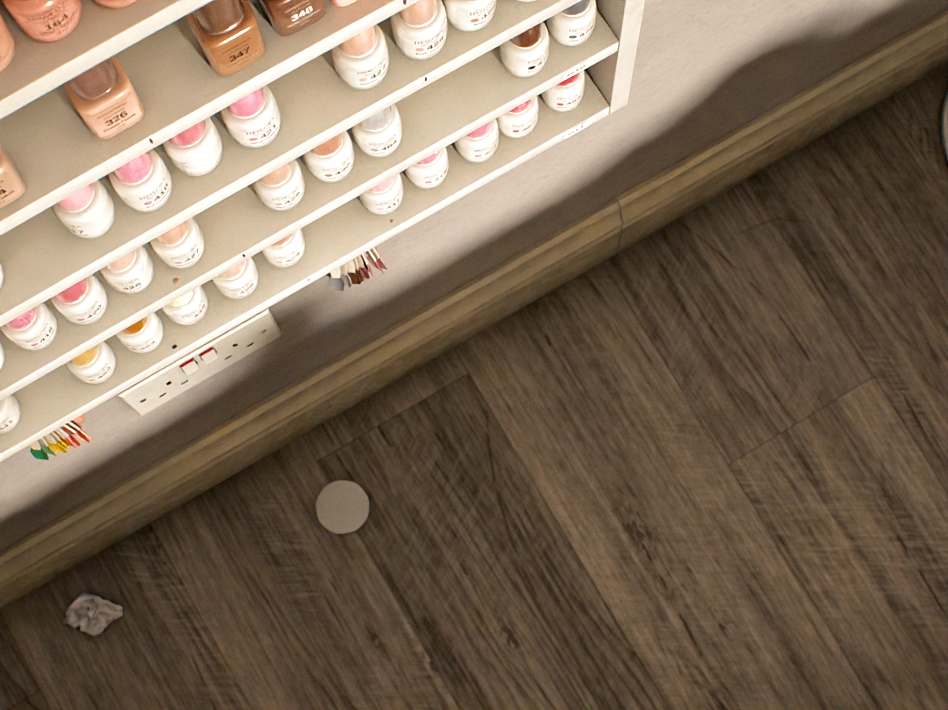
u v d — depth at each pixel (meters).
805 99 1.810
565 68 1.124
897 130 1.949
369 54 0.964
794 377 1.887
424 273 1.654
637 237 1.908
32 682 1.828
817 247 1.920
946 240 1.919
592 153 1.600
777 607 1.831
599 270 1.919
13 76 0.758
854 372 1.887
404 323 1.760
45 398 1.201
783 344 1.896
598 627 1.831
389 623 1.836
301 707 1.818
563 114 1.240
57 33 0.754
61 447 1.357
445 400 1.889
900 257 1.916
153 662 1.831
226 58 0.858
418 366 1.893
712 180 1.860
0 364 1.078
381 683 1.822
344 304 1.602
